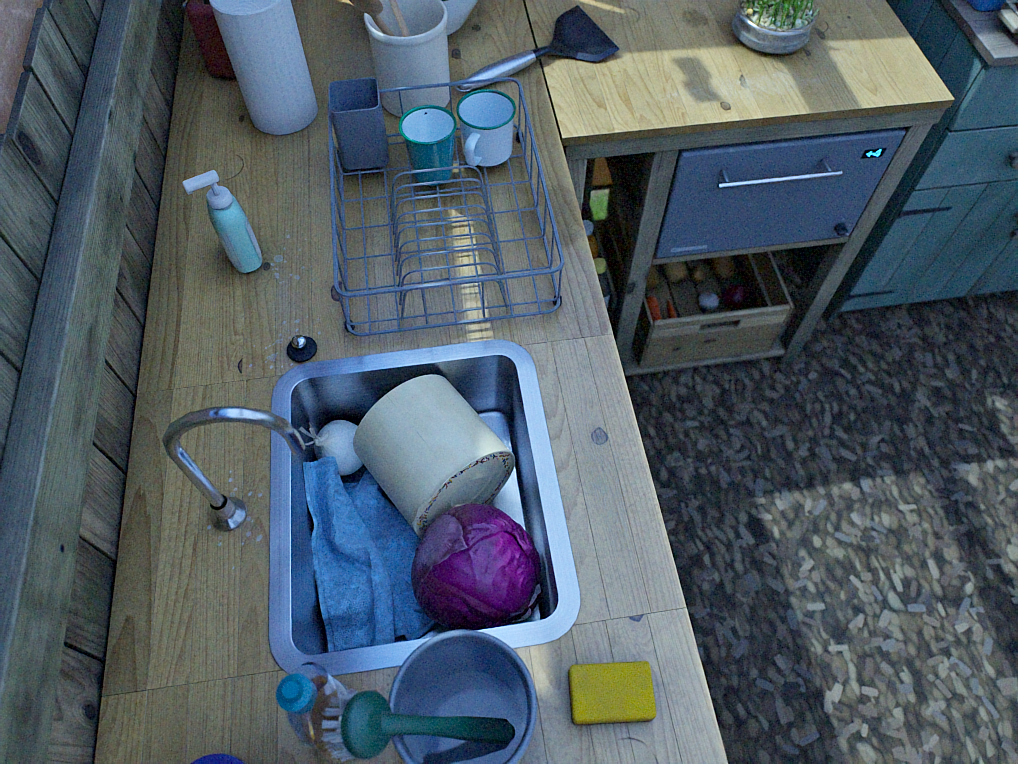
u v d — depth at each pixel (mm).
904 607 1769
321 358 1056
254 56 1161
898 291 2082
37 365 759
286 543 915
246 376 1041
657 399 2061
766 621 1753
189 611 874
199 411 733
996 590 1790
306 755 796
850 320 2198
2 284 748
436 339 1073
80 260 832
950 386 2085
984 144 1631
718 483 1933
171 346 1066
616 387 1033
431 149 1128
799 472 1949
